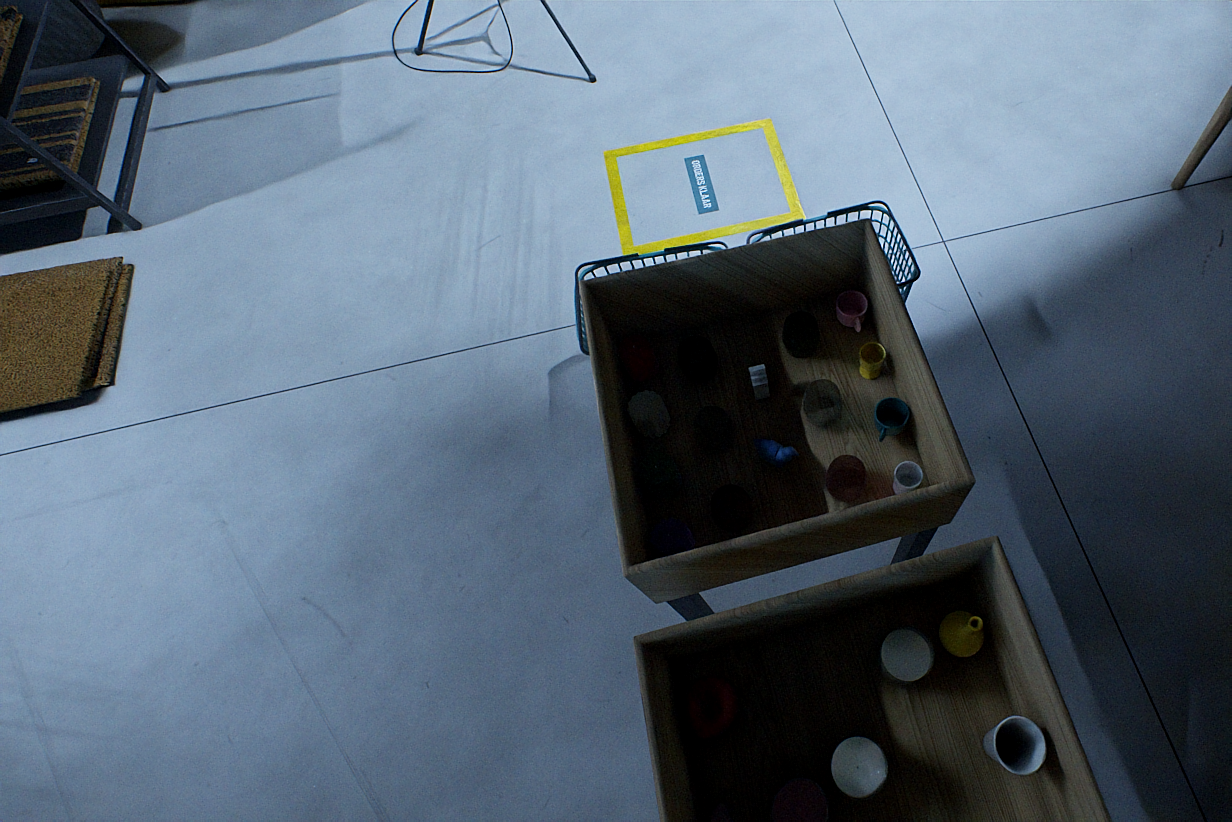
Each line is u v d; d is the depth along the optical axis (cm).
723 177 221.4
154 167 225.4
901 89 238.7
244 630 160.5
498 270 205.8
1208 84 238.6
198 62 247.9
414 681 155.3
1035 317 196.8
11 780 147.3
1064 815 89.3
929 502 98.0
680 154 226.0
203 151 228.4
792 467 116.5
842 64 244.6
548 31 253.8
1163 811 142.9
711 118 233.2
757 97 237.6
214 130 232.7
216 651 158.5
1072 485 174.4
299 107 237.3
